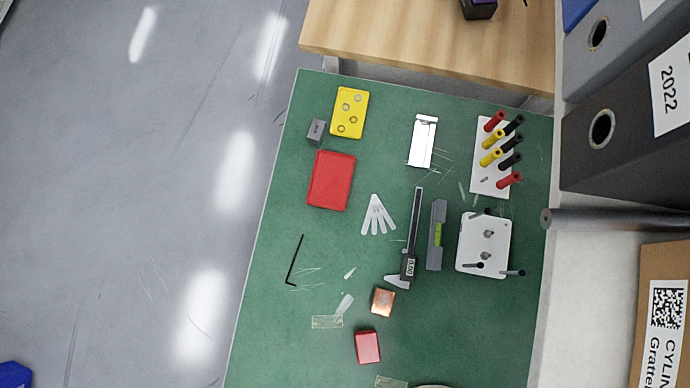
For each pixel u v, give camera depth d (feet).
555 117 1.151
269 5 5.876
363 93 2.692
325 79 2.733
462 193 2.558
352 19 2.651
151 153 5.375
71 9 5.949
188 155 5.365
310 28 2.636
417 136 2.604
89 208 5.211
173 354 4.809
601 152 0.861
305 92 2.712
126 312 4.916
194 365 4.782
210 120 5.472
